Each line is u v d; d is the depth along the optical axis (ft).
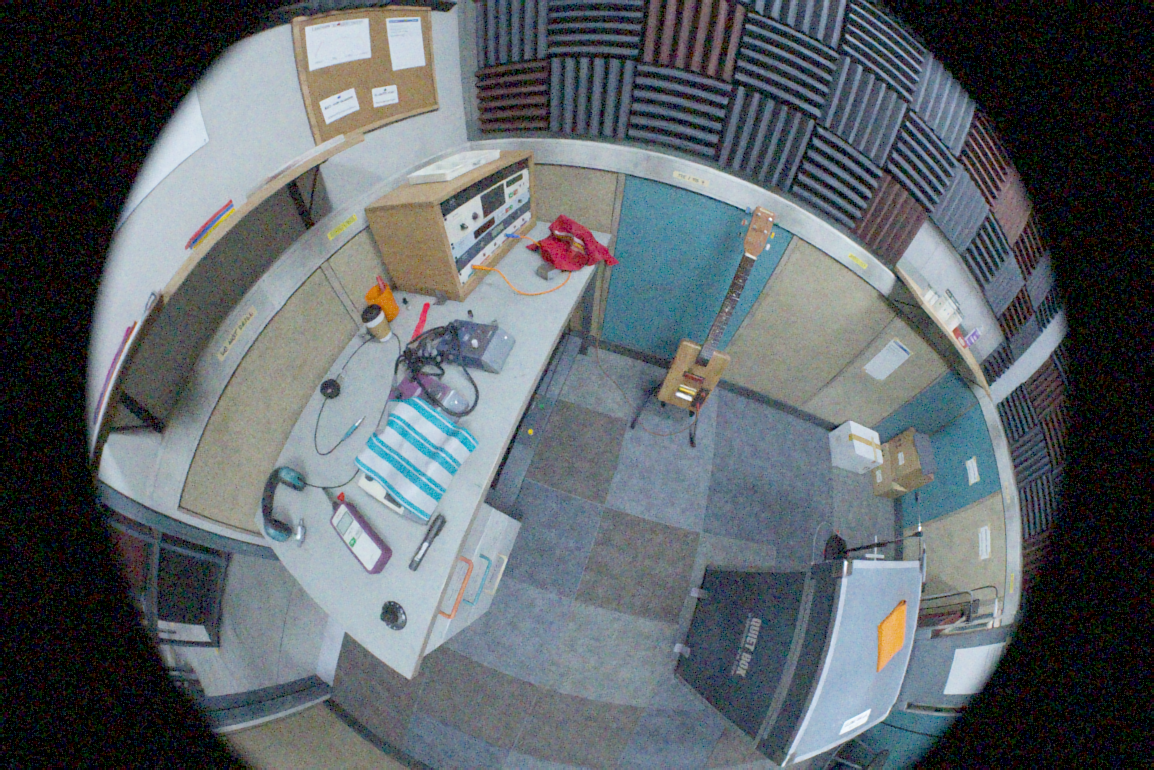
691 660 2.452
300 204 1.128
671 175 2.389
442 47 1.164
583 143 2.342
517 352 2.173
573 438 4.475
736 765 1.310
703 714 2.141
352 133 1.153
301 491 1.420
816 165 1.550
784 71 0.843
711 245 2.967
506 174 2.238
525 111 2.094
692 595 3.254
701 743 1.792
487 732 1.939
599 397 4.882
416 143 1.929
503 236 2.740
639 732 2.054
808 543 3.551
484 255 2.545
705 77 1.312
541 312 2.415
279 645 1.672
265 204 0.810
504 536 2.785
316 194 1.234
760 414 4.882
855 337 2.869
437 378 2.016
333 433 1.703
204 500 0.656
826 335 3.152
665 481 4.175
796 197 2.022
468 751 1.648
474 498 1.594
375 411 1.836
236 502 1.010
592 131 2.191
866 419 3.945
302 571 1.112
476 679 2.456
